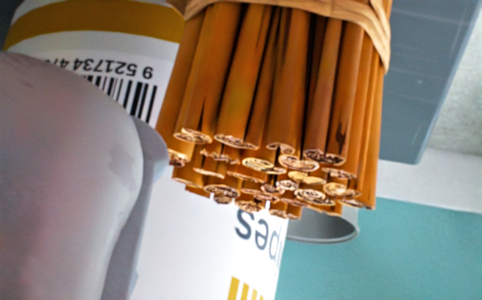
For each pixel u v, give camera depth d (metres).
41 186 0.052
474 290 2.627
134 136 0.060
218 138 0.250
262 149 0.252
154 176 0.061
